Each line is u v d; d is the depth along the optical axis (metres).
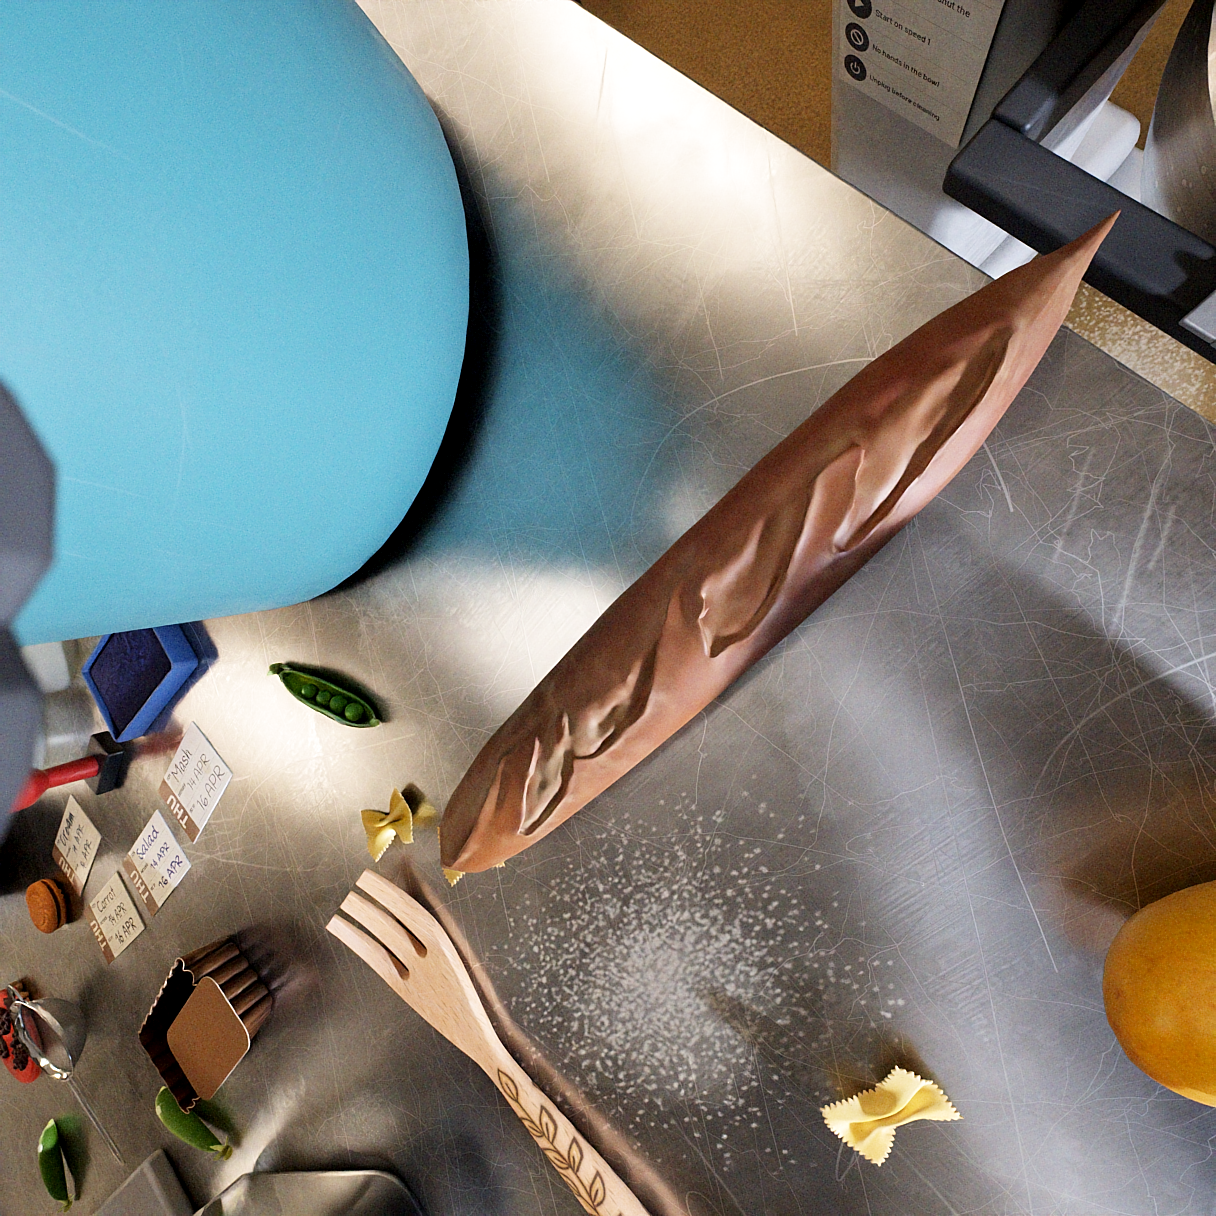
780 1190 0.231
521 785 0.226
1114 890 0.176
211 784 0.370
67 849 0.461
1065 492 0.173
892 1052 0.208
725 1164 0.240
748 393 0.209
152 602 0.202
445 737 0.284
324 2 0.173
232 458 0.171
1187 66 0.313
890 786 0.200
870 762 0.203
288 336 0.166
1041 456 0.174
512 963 0.279
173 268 0.134
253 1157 0.390
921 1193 0.208
